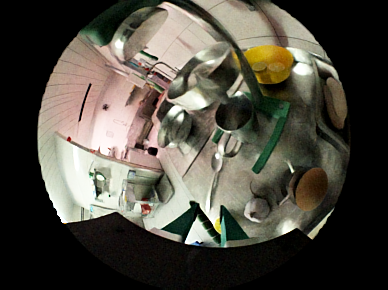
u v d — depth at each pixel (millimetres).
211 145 315
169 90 134
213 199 237
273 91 202
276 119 184
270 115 194
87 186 1085
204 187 274
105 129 2989
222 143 175
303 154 112
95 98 2078
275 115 176
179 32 323
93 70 1060
